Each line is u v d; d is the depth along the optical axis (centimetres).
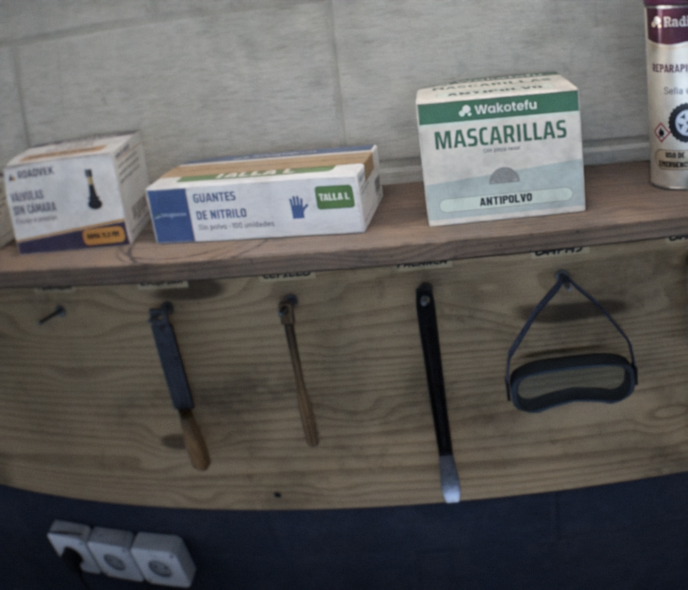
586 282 92.6
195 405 92.4
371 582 105.2
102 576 102.6
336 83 87.0
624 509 105.3
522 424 96.8
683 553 109.0
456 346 93.2
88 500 98.2
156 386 91.3
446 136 71.1
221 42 84.4
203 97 85.7
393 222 75.1
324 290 89.9
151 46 83.6
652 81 77.3
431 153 71.3
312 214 71.9
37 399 90.5
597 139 91.2
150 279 67.8
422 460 97.0
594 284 92.8
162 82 84.8
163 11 82.8
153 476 94.7
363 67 86.6
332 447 95.4
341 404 93.9
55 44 82.2
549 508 104.0
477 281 91.3
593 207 75.2
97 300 87.7
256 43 84.8
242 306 89.5
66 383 90.2
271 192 71.3
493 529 104.1
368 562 104.1
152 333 89.4
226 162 79.4
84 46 82.7
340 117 88.0
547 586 108.2
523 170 72.6
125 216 72.0
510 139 71.8
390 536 103.0
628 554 107.9
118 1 81.9
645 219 70.9
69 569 92.7
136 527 99.9
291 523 101.2
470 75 88.0
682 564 109.7
